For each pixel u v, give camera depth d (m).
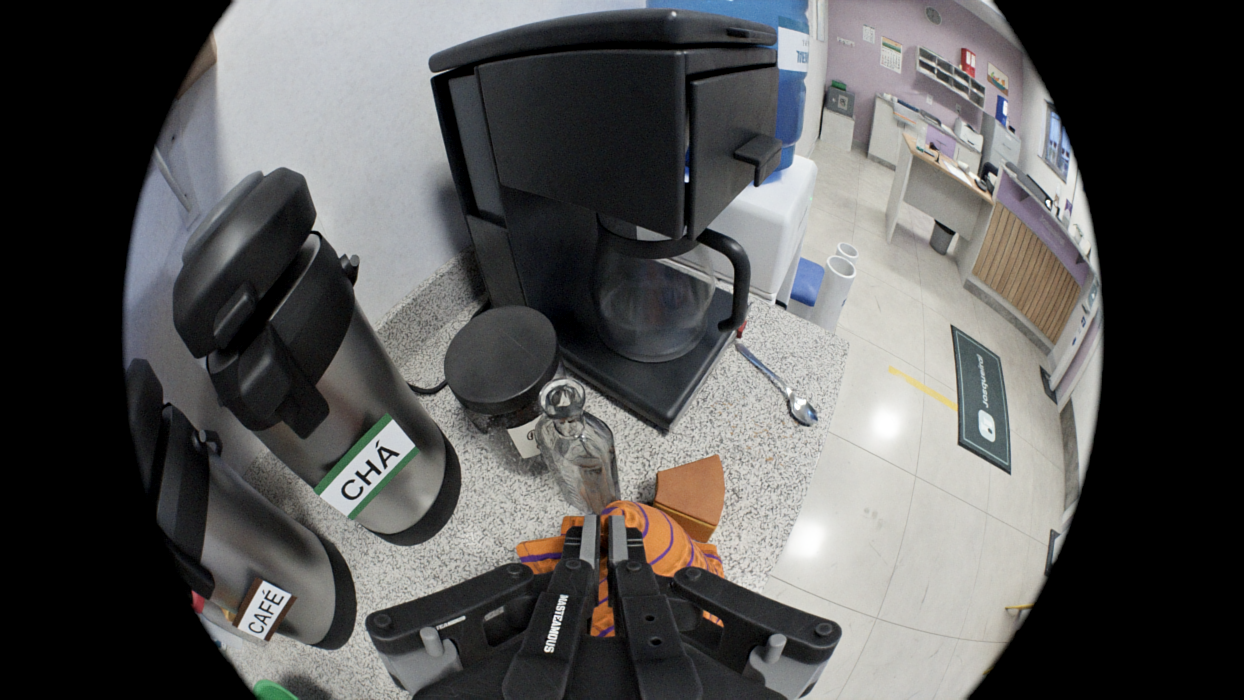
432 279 0.439
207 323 0.085
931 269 1.897
